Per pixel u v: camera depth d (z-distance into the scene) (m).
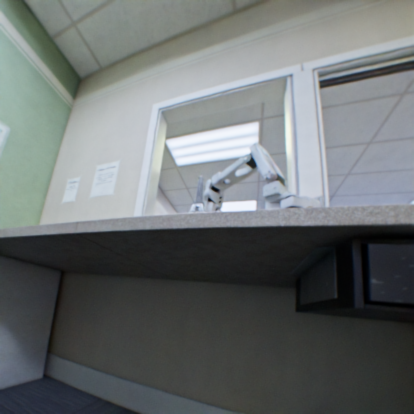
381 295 0.253
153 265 0.759
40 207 1.684
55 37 1.603
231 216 0.338
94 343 1.217
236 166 0.536
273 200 0.435
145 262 0.722
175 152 2.865
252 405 0.837
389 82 1.584
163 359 1.034
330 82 1.039
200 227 0.357
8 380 1.055
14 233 0.584
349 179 2.827
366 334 0.736
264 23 1.226
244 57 1.230
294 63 1.084
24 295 1.134
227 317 0.957
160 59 1.546
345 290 0.303
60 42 1.641
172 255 0.574
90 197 1.496
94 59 1.757
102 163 1.529
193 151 2.798
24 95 1.476
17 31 1.379
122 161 1.448
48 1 1.378
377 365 0.703
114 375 1.121
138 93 1.554
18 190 1.503
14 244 0.693
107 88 1.738
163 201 4.038
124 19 1.451
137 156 1.401
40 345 1.235
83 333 1.264
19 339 1.111
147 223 0.401
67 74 1.813
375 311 0.282
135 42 1.597
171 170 3.278
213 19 1.390
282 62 1.115
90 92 1.834
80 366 1.206
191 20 1.414
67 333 1.316
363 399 0.698
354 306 0.273
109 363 1.149
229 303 0.967
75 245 0.598
